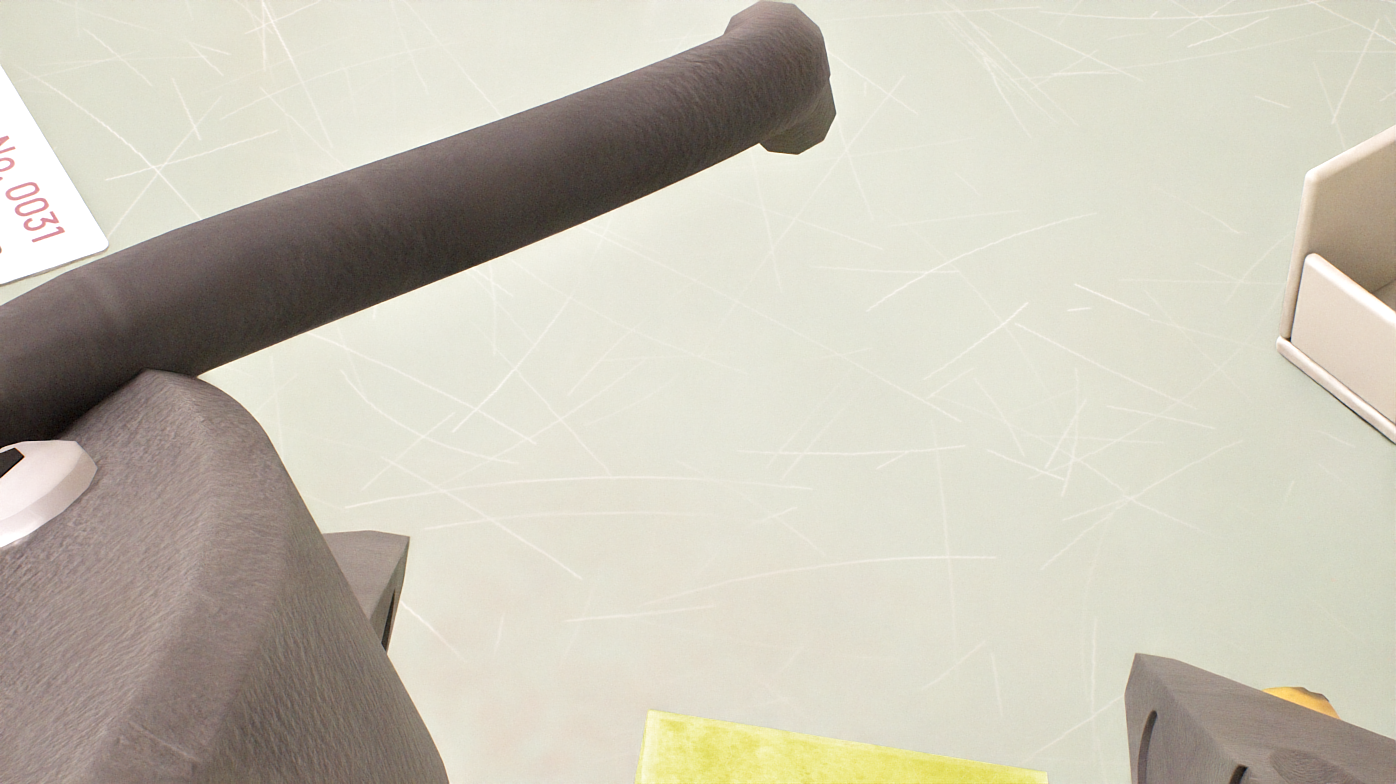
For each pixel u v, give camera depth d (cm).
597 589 49.5
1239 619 49.0
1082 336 53.9
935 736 47.3
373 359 53.5
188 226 9.4
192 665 7.1
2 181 56.9
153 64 59.6
